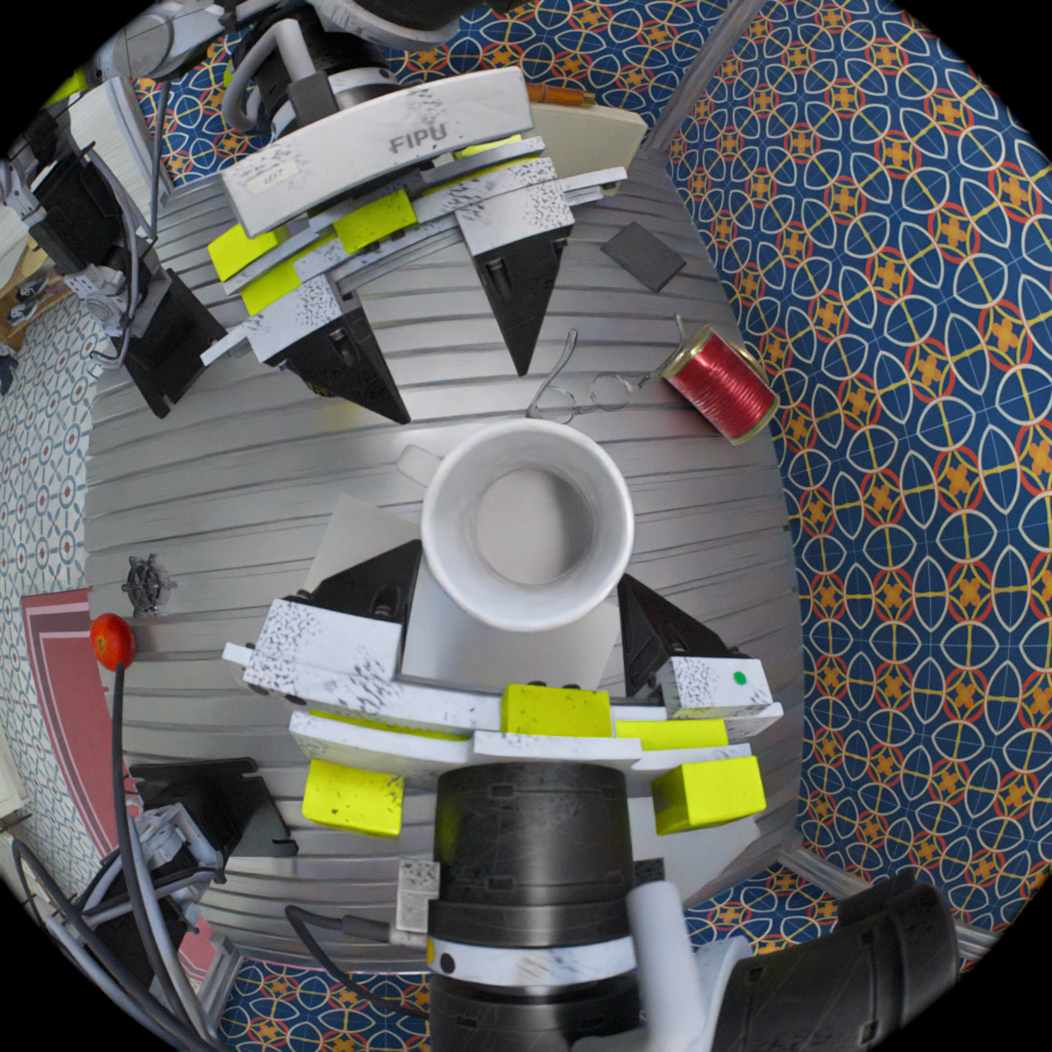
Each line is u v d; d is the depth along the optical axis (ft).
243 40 0.186
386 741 0.331
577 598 0.618
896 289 0.889
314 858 1.126
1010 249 0.372
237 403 1.294
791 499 1.639
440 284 1.498
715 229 1.693
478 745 0.316
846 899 0.173
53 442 2.955
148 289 0.987
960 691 0.780
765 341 1.612
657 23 0.900
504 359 1.504
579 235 1.658
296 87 0.197
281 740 1.182
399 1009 0.238
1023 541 0.580
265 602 1.240
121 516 1.171
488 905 0.232
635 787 0.412
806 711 1.563
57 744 2.401
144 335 1.026
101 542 1.102
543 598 0.691
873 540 1.217
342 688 0.352
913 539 1.033
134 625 1.106
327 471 1.338
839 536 1.386
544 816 0.289
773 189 1.239
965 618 0.803
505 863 0.260
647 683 0.500
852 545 1.322
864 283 1.014
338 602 0.435
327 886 1.106
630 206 1.755
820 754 1.437
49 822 1.914
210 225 1.333
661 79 1.303
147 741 1.041
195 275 1.296
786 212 1.232
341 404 1.371
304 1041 0.454
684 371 1.421
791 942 0.857
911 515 1.036
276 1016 0.554
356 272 0.510
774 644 1.582
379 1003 0.236
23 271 1.643
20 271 1.629
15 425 2.719
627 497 0.589
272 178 0.245
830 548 1.439
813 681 1.534
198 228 1.314
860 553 1.283
